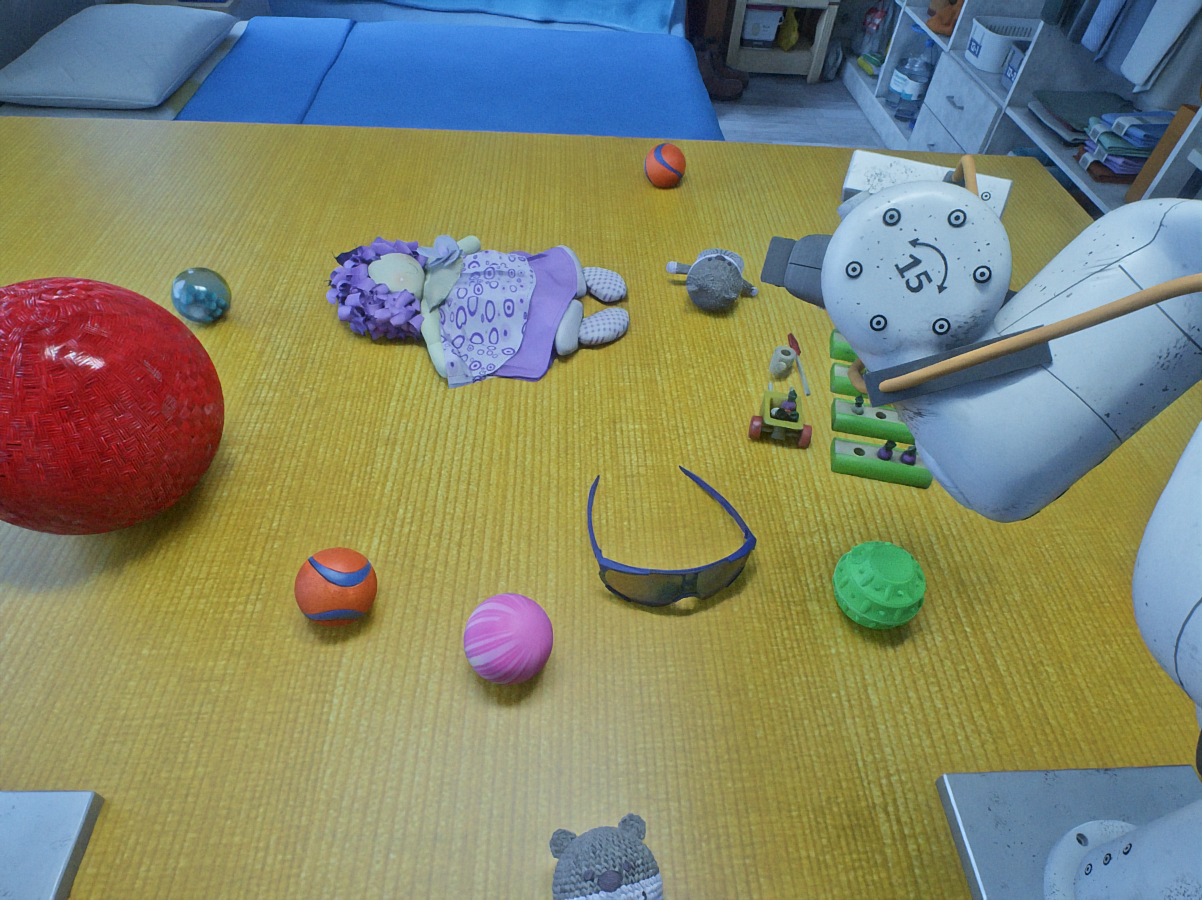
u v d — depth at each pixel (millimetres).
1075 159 2122
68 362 515
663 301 934
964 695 596
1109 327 268
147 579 620
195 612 603
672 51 2262
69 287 550
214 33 2050
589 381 823
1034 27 2638
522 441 755
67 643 577
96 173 1064
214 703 553
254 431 742
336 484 702
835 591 630
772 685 592
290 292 899
